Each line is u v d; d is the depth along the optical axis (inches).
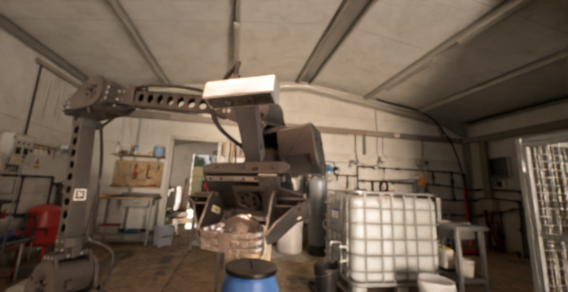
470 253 188.02
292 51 173.04
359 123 231.28
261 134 12.66
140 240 184.17
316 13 135.19
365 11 128.79
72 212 20.32
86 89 20.76
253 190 11.45
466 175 240.21
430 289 87.82
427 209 117.49
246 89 10.84
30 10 112.75
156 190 191.81
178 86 17.18
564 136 53.01
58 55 149.70
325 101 229.13
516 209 193.95
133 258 143.66
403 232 113.43
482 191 226.00
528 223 58.39
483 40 137.88
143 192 190.02
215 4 120.89
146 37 141.08
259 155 12.45
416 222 114.33
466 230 111.80
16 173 129.77
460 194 233.29
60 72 153.05
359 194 123.32
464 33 131.80
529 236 58.01
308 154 12.72
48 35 130.89
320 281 105.79
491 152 220.45
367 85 213.00
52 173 155.35
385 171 224.10
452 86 188.99
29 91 133.80
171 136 200.38
